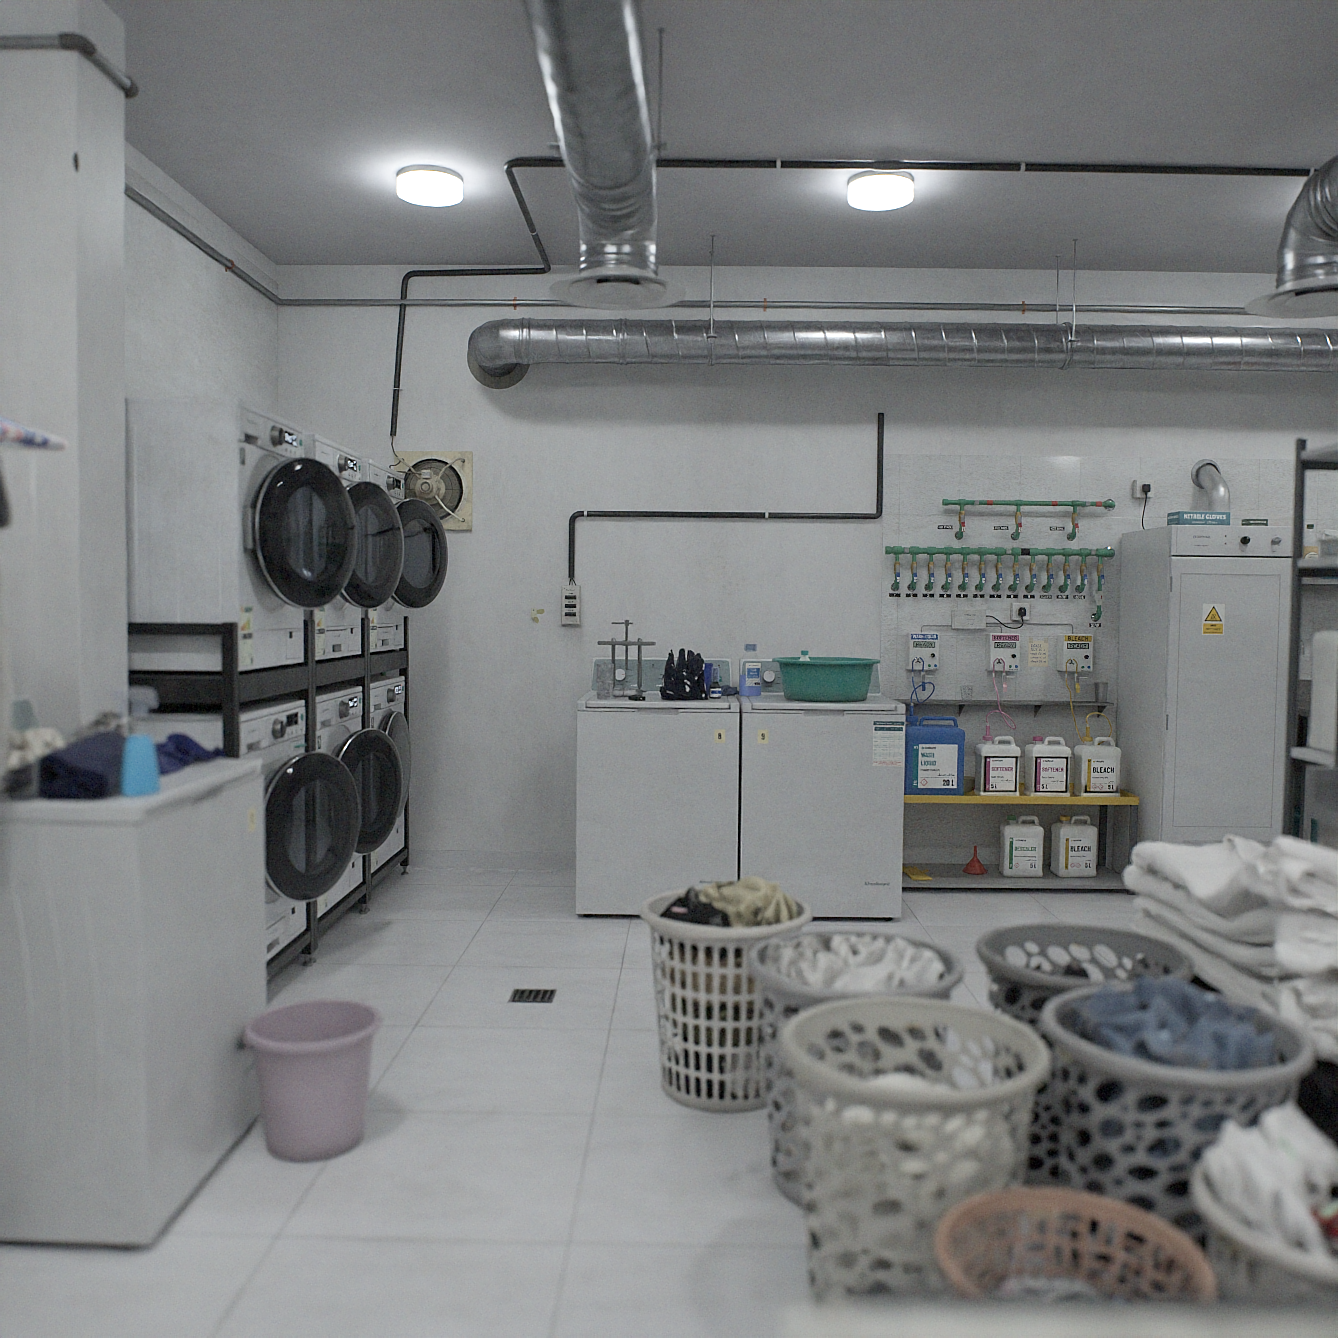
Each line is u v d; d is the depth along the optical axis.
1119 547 5.723
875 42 3.398
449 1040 3.505
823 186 4.586
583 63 2.565
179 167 4.415
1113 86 3.655
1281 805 5.162
